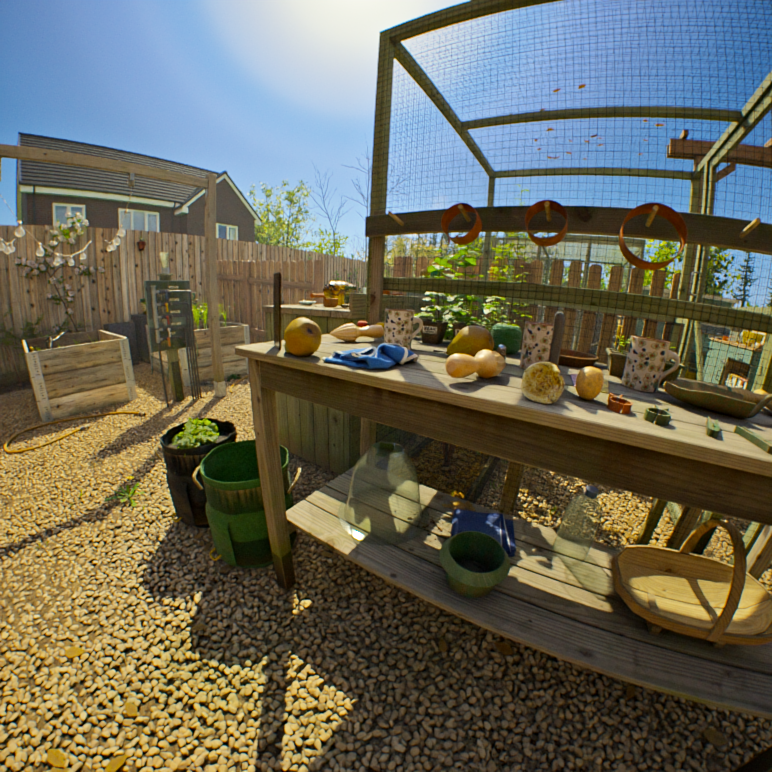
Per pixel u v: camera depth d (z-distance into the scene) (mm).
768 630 384
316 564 1058
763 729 386
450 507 974
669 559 619
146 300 2071
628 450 342
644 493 340
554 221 709
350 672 692
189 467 1049
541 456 405
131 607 752
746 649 416
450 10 704
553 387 408
